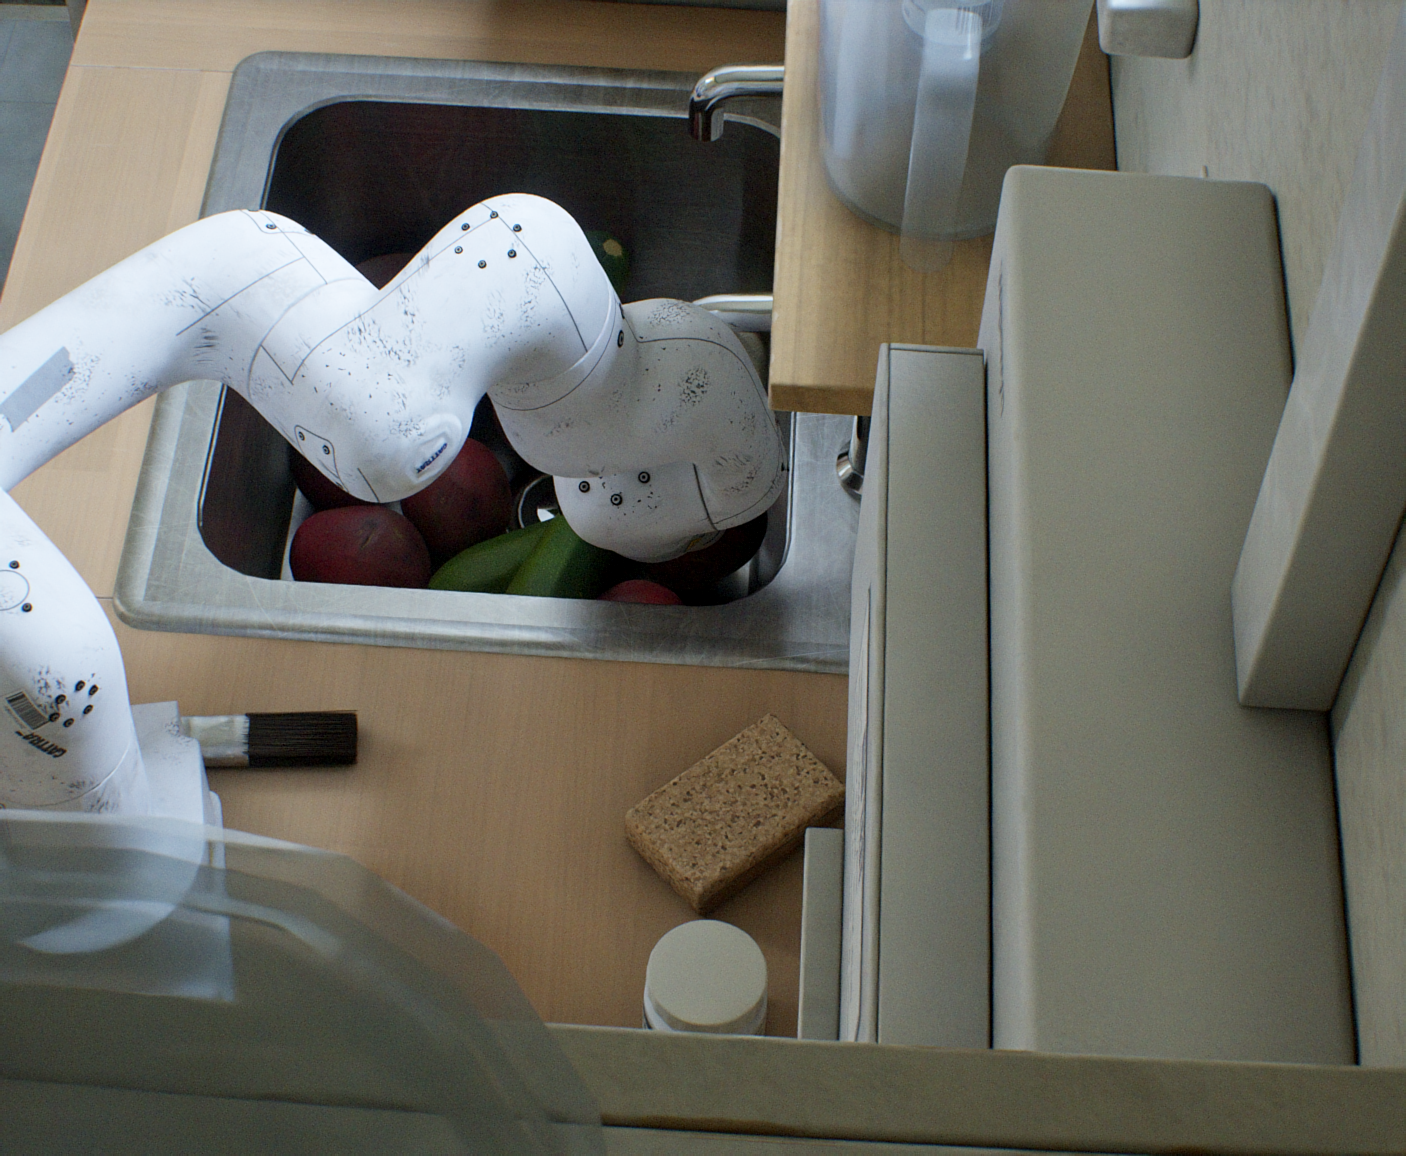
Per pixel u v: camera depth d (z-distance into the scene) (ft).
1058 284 2.668
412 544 5.517
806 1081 1.469
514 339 4.113
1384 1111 1.465
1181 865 2.280
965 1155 1.445
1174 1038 2.182
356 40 5.842
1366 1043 2.164
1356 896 2.238
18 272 5.417
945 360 2.843
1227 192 2.752
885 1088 1.468
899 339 3.755
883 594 2.663
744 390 4.538
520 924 4.575
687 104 5.738
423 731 4.798
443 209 5.958
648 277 6.080
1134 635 2.419
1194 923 2.247
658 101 5.741
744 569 5.724
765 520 5.542
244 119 5.675
